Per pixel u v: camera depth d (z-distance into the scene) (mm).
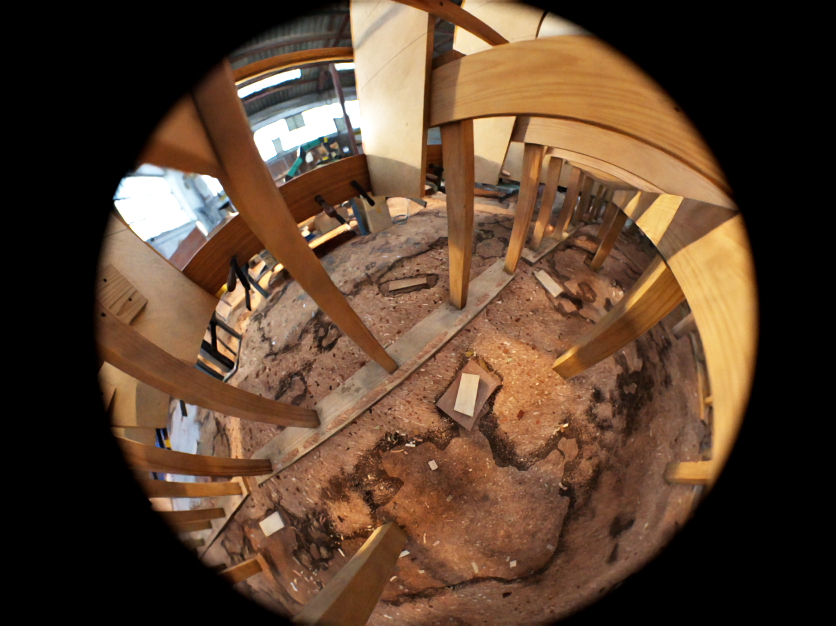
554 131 197
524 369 549
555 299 742
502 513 260
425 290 889
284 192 319
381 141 303
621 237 1256
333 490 348
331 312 268
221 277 300
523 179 432
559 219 898
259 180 80
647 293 137
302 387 626
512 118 241
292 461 375
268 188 94
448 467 402
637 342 464
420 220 1587
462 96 114
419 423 502
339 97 1510
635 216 233
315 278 211
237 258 326
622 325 218
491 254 1041
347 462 422
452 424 490
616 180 340
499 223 1367
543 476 309
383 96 161
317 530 212
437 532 247
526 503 262
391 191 461
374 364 621
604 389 412
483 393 526
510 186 1848
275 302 1117
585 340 364
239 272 327
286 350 773
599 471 229
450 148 245
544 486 283
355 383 579
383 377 584
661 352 354
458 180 304
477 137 386
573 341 567
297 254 171
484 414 495
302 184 345
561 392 461
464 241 441
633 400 323
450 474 385
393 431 495
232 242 277
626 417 300
